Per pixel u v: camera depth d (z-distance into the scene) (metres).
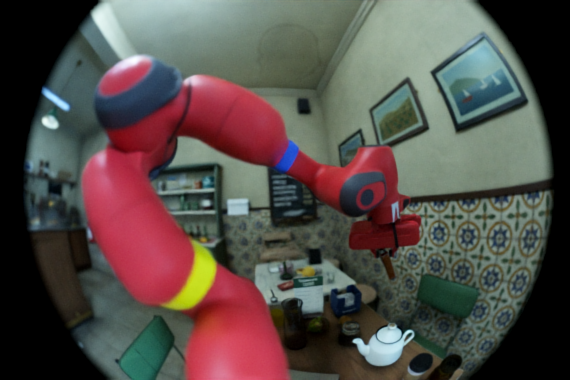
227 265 1.780
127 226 0.096
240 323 0.120
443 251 0.570
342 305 0.526
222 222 1.841
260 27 1.036
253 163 0.246
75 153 1.214
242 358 0.075
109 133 0.097
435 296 0.431
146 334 0.235
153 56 0.954
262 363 0.076
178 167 1.612
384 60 0.840
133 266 0.087
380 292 1.074
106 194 0.089
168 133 0.177
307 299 0.563
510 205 0.190
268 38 1.196
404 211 0.916
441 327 0.385
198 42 1.041
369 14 0.731
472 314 0.225
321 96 2.174
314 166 0.366
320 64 1.634
